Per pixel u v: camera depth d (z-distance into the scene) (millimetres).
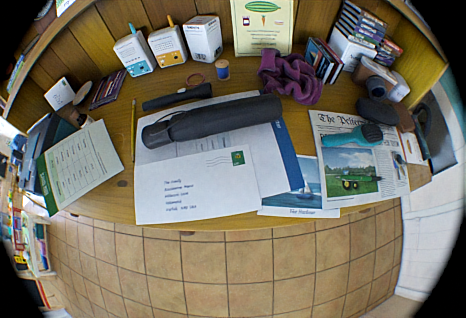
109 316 805
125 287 962
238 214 243
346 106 291
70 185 208
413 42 127
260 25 288
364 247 929
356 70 285
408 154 238
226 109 244
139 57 309
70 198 199
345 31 234
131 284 976
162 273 1018
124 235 1131
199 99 318
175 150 284
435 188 502
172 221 242
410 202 841
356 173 239
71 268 982
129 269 1027
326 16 254
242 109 244
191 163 272
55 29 66
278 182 252
